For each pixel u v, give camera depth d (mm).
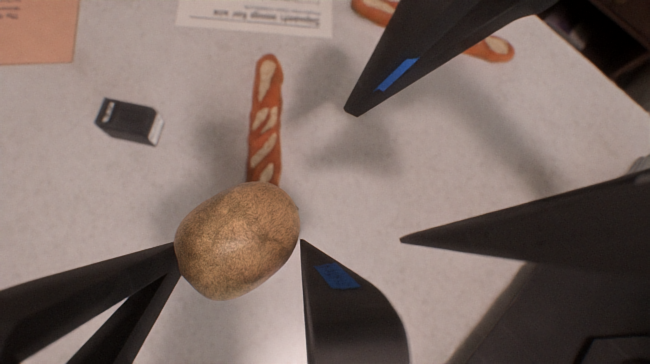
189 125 417
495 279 403
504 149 453
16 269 352
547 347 361
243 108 430
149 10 457
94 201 380
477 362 349
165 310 357
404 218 412
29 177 380
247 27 463
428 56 99
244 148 416
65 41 429
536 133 466
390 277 391
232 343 354
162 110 418
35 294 82
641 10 968
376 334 67
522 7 95
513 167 447
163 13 457
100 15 447
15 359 69
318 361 65
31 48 421
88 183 385
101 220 375
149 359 342
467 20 96
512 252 74
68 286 88
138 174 393
